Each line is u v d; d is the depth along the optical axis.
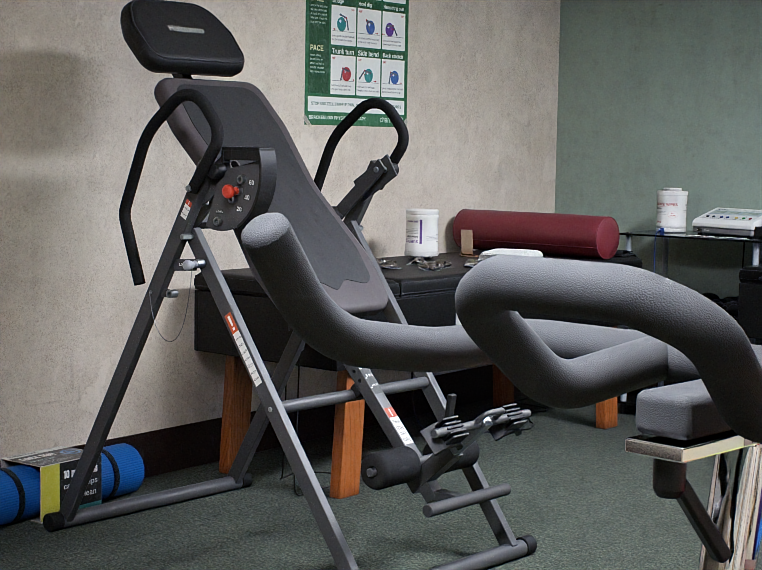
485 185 6.255
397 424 3.774
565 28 6.614
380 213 5.698
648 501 4.612
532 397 1.135
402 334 1.214
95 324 4.600
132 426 4.756
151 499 4.390
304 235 3.947
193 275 4.923
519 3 6.358
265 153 3.578
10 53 4.269
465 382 6.235
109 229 4.617
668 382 6.413
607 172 6.533
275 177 3.601
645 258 6.447
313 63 5.322
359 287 3.949
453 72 6.011
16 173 4.318
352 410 4.582
